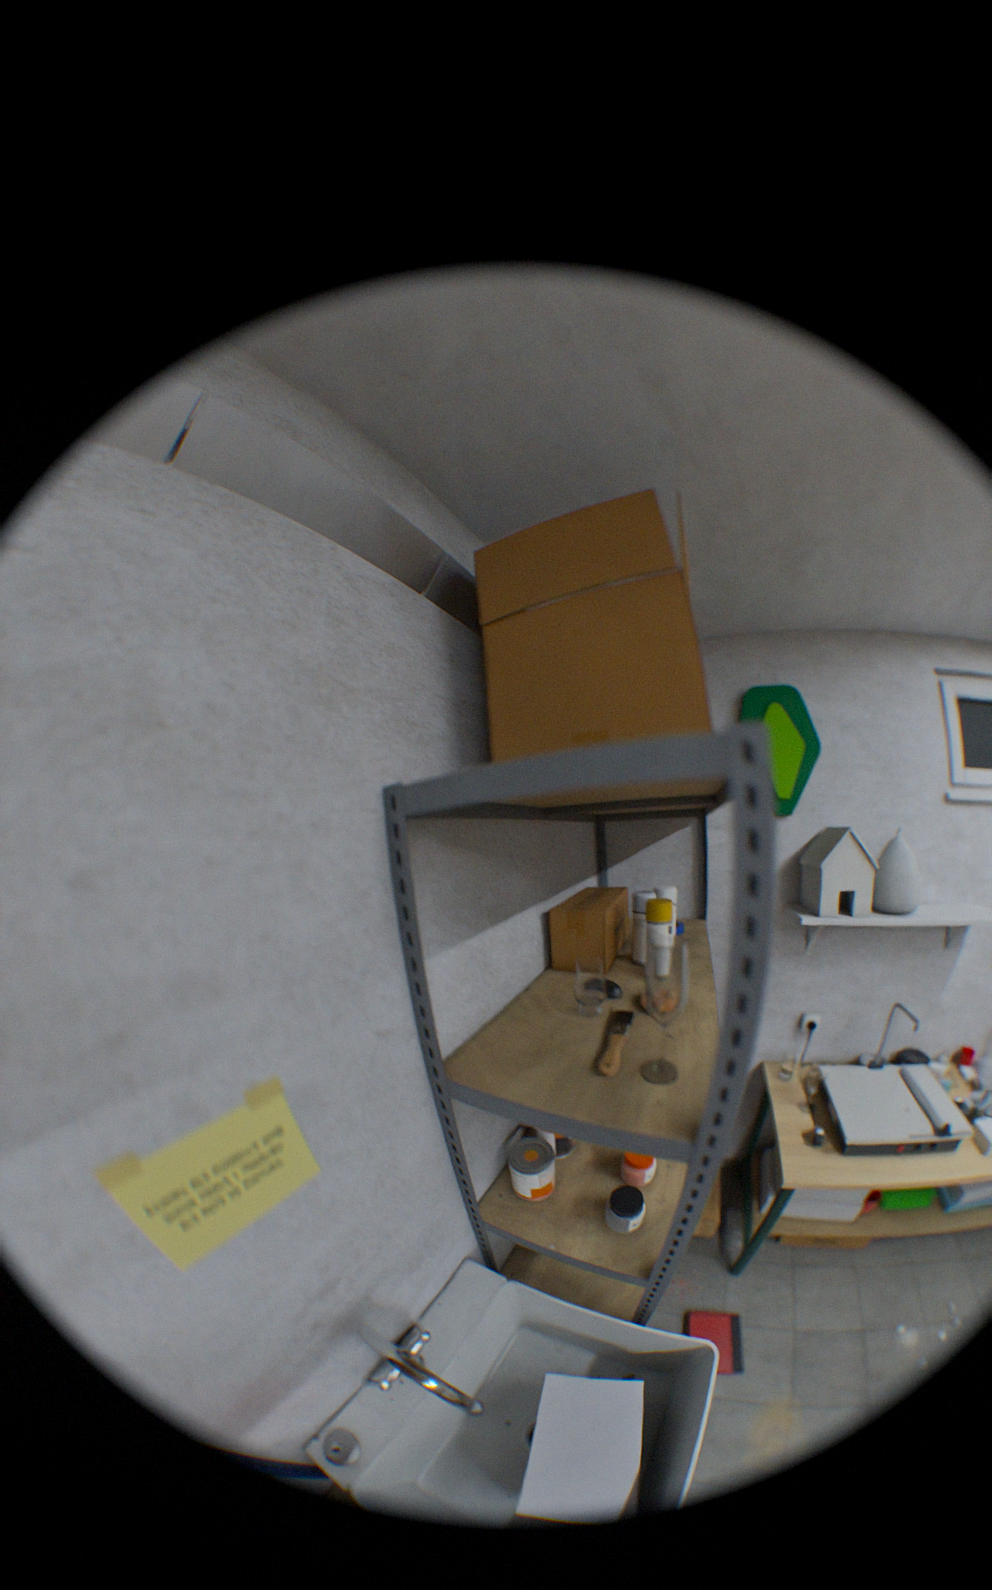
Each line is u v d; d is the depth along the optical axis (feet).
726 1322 1.972
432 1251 1.553
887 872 2.536
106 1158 0.411
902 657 2.199
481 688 2.096
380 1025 1.423
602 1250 1.556
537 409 0.835
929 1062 2.432
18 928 0.326
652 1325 2.218
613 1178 2.146
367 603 1.215
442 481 1.329
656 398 0.684
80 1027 0.446
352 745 1.270
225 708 0.793
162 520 0.394
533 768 1.091
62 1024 0.403
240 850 0.900
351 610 1.150
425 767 1.674
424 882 1.697
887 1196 2.210
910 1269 1.386
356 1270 1.056
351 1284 1.005
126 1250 0.338
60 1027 0.397
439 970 1.798
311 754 1.107
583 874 4.068
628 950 3.304
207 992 0.791
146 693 0.565
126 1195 0.417
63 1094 0.363
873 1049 3.161
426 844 1.705
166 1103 0.617
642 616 1.172
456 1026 1.920
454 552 1.709
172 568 0.498
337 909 1.248
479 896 2.136
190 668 0.662
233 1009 0.862
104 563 0.317
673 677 1.186
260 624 0.825
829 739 2.981
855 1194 2.319
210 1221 0.608
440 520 1.538
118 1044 0.531
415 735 1.594
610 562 1.141
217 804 0.819
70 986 0.438
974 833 2.144
